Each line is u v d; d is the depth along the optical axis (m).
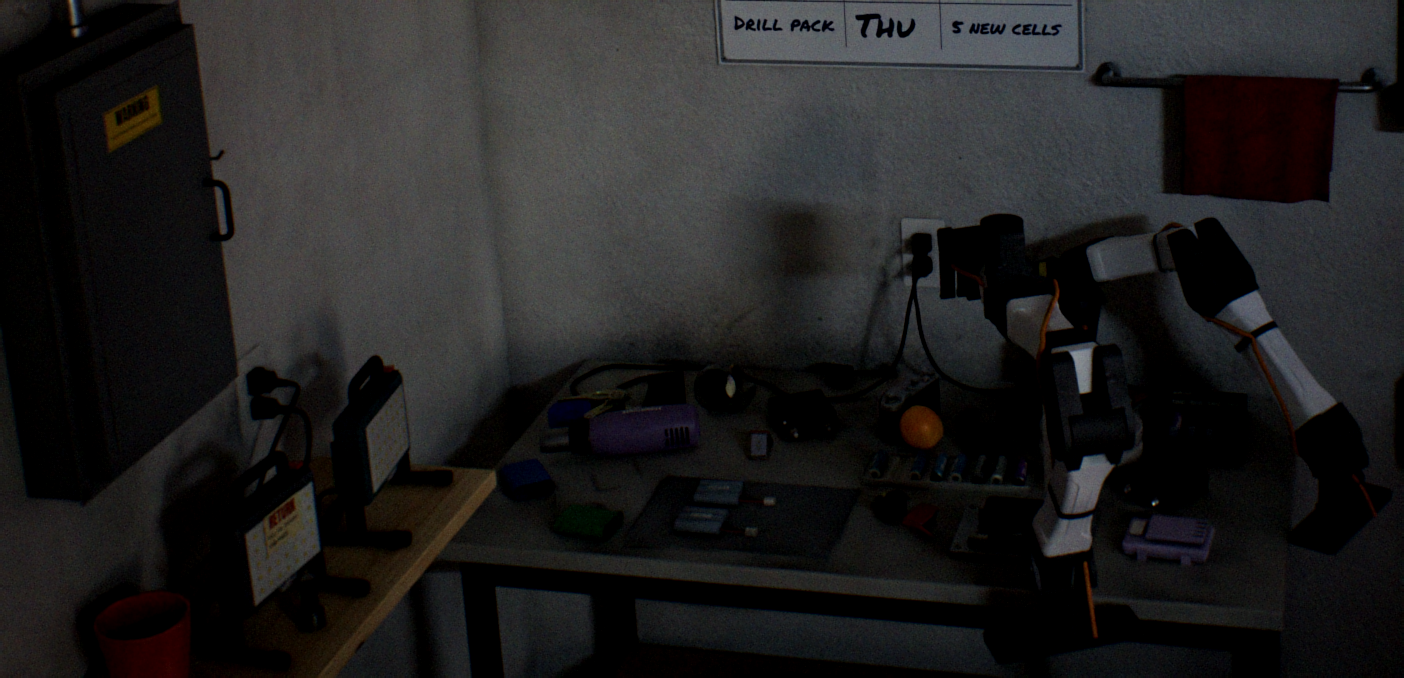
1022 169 3.380
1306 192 3.219
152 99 2.431
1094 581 2.694
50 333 2.316
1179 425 3.223
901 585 2.881
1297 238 3.300
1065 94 3.331
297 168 2.967
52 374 2.329
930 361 3.382
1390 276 3.280
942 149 3.404
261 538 2.507
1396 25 3.180
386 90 3.230
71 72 2.329
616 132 3.536
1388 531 3.387
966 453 3.226
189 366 2.516
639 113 3.517
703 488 3.124
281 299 2.929
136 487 2.591
